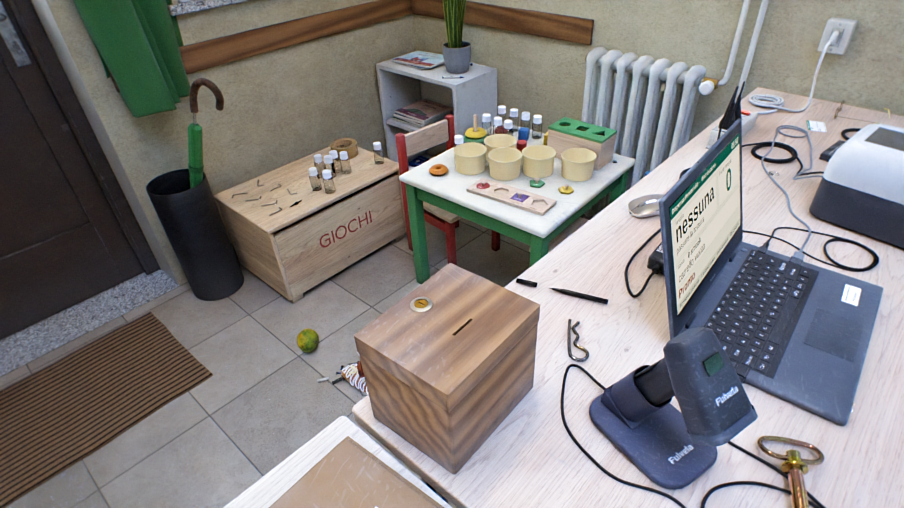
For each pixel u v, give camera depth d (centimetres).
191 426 159.6
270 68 207.3
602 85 184.5
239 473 146.5
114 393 170.2
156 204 180.3
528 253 224.7
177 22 176.1
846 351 72.6
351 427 67.2
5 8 157.1
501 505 58.3
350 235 210.5
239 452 151.9
